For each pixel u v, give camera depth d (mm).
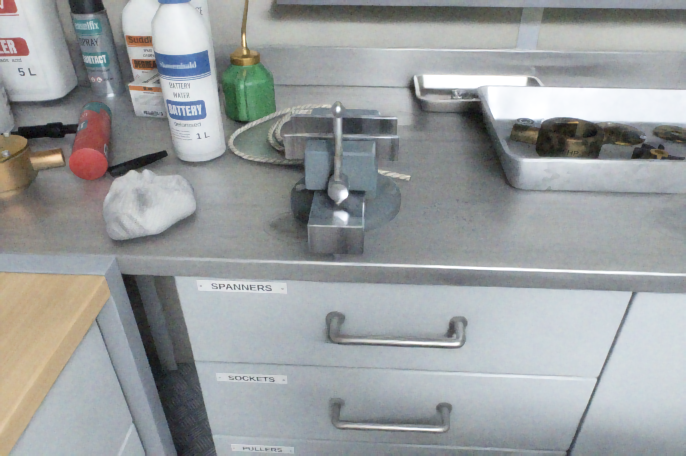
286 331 705
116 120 950
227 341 722
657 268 595
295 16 1044
